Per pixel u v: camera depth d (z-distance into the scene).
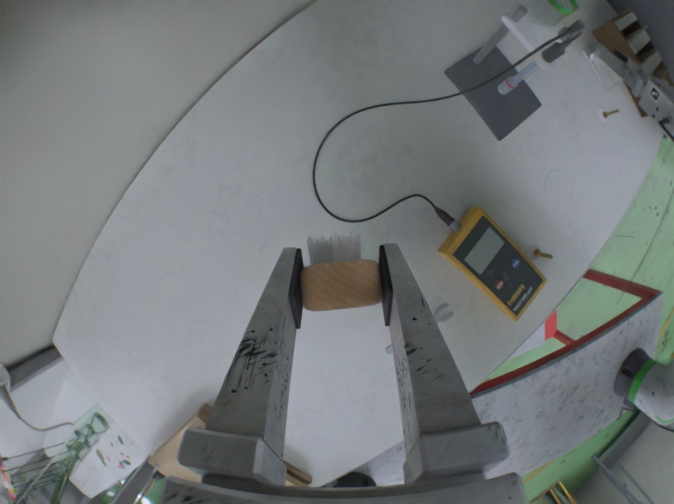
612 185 0.383
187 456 0.058
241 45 0.360
